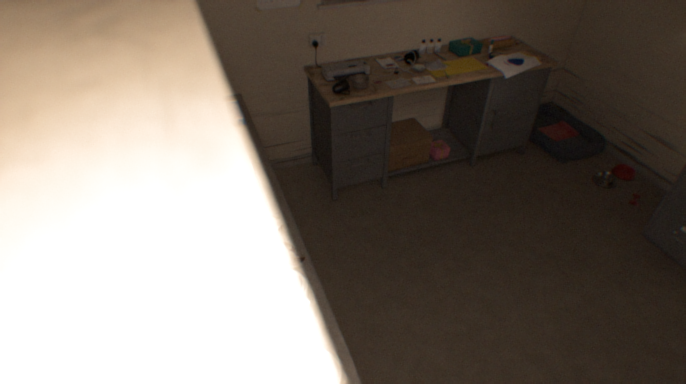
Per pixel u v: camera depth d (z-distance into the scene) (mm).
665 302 2792
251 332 240
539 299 2795
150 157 363
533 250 3116
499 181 3715
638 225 3329
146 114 416
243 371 223
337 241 3154
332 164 3253
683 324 2670
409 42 3534
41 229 298
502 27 3789
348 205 3453
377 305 2741
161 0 677
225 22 2917
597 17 3882
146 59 511
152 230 299
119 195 326
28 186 332
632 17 3585
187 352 231
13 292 258
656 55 3473
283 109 3475
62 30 576
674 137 3488
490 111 3536
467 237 3205
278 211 2056
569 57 4264
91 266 274
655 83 3532
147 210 314
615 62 3819
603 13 3819
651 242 3184
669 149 3548
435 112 4092
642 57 3583
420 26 3483
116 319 245
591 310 2737
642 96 3659
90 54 519
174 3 667
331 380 220
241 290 262
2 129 392
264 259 281
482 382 2373
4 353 229
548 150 3936
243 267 275
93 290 260
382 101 3076
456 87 3862
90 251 284
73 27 585
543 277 2931
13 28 579
